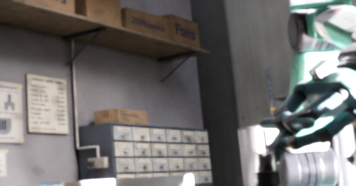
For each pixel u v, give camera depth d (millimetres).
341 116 632
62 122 3301
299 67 1047
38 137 3143
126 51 3959
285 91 4362
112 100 3728
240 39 4658
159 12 4399
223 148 4601
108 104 3688
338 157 1333
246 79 4573
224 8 4790
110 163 3195
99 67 3692
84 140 3334
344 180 1314
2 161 2902
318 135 619
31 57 3226
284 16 4457
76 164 3337
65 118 3328
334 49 1020
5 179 2893
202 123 4564
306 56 1028
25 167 3020
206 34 4856
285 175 1147
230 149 4563
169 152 3623
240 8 4700
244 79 4583
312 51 1028
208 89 4765
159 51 4026
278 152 633
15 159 2977
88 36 3501
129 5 4100
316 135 621
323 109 613
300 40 994
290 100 659
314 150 1167
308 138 626
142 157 3417
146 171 3394
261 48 4535
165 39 3747
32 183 3034
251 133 1320
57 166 3211
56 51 3401
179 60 4485
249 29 4623
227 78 4675
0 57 3040
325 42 997
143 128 3459
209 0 4889
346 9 884
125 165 3250
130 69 3953
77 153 3364
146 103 4020
